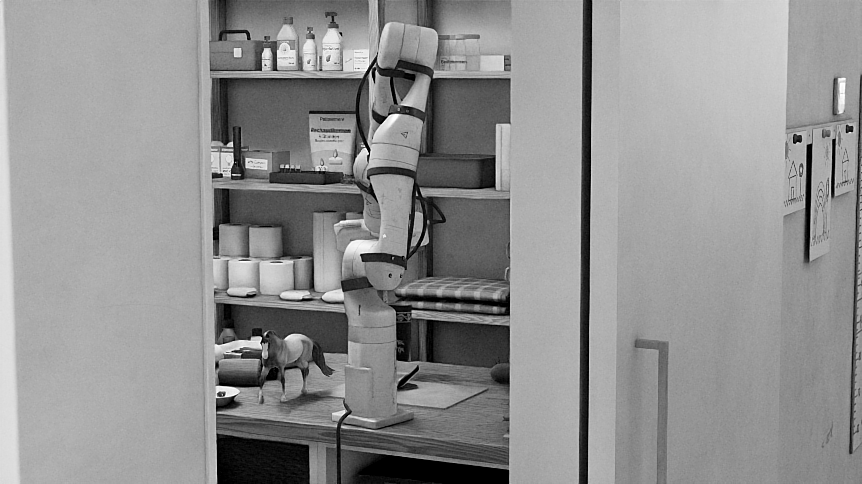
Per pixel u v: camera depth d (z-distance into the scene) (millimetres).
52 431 1147
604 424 2144
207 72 1299
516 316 2187
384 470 3127
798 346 3427
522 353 2189
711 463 2599
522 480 2209
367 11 4834
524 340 2186
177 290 1282
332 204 4962
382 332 2860
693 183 2425
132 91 1214
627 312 2161
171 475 1287
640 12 2151
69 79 1145
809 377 3547
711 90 2492
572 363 2156
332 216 4809
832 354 3775
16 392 1109
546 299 2164
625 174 2125
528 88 2144
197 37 1291
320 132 4808
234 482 3616
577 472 2170
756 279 2819
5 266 1100
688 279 2425
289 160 4906
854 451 4062
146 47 1228
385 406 2878
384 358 2868
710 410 2577
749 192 2743
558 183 2138
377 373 2865
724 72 2557
